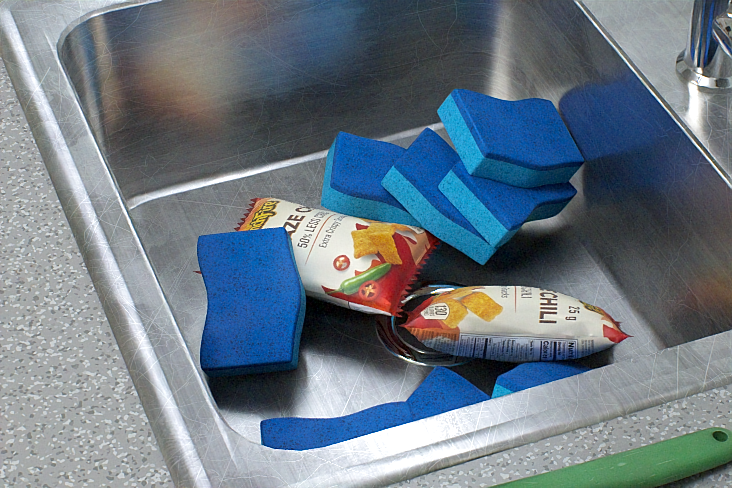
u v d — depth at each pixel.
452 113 1.361
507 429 1.028
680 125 1.243
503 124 1.363
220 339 1.282
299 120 1.467
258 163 1.476
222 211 1.438
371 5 1.429
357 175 1.383
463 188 1.347
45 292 1.119
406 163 1.363
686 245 1.265
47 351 1.081
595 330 1.232
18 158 1.217
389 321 1.343
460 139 1.353
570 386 1.055
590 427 1.034
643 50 1.304
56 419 1.040
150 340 1.084
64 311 1.107
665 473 0.989
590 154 1.379
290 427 1.193
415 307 1.355
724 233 1.213
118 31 1.360
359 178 1.382
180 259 1.396
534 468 1.012
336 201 1.377
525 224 1.426
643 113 1.287
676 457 0.995
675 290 1.292
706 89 1.264
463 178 1.345
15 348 1.083
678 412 1.043
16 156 1.219
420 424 1.033
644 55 1.299
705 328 1.262
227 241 1.305
